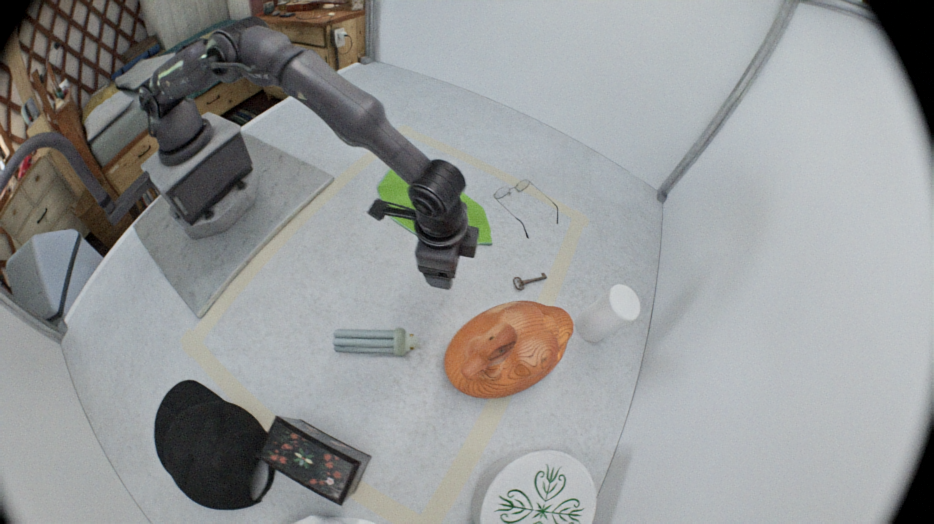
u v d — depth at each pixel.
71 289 0.526
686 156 0.711
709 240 0.498
